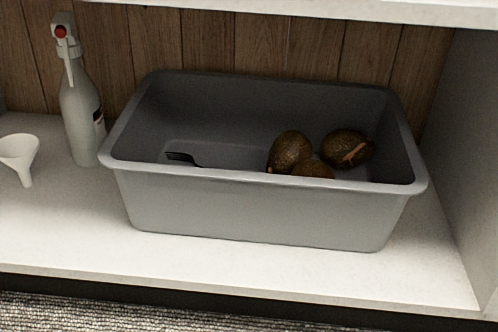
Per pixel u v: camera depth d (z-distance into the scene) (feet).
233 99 2.714
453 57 2.531
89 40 2.770
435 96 2.767
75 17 2.699
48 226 2.266
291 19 2.586
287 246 2.226
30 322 2.278
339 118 2.719
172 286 2.064
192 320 2.326
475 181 2.126
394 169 2.250
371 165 2.684
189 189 2.014
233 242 2.232
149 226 2.221
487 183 2.006
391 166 2.305
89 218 2.324
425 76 2.713
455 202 2.333
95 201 2.428
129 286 2.303
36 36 2.785
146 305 2.386
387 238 2.156
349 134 2.591
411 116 2.878
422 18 1.334
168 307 2.377
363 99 2.644
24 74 2.949
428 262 2.181
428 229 2.363
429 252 2.234
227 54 2.743
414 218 2.426
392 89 2.781
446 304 1.991
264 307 2.305
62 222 2.293
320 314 2.298
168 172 1.910
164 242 2.213
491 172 1.978
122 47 2.777
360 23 2.563
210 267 2.101
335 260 2.167
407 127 2.279
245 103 2.721
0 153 2.371
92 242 2.194
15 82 2.990
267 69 2.777
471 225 2.128
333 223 2.085
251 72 2.798
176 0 1.367
